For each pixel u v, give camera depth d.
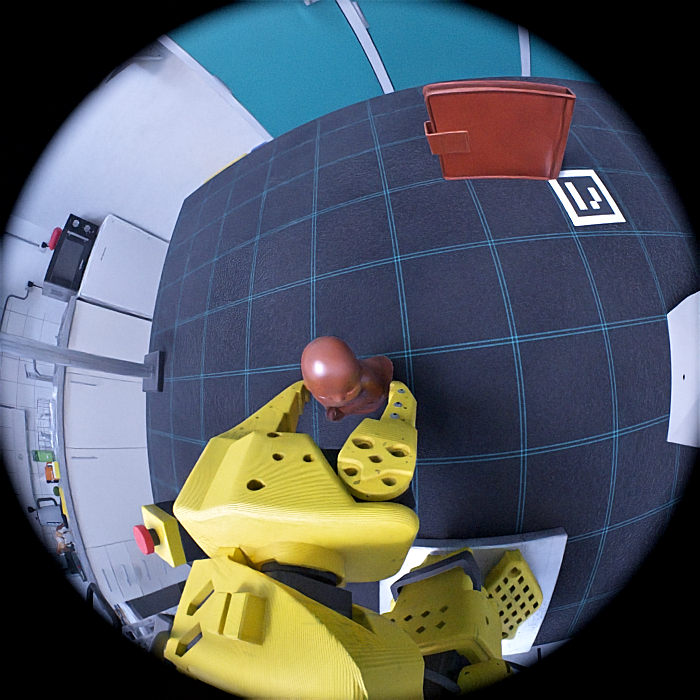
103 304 1.070
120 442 1.059
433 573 0.091
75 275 0.899
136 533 0.192
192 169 0.943
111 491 0.911
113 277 1.084
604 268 0.133
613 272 0.129
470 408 0.165
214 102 0.617
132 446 1.129
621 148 0.118
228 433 0.087
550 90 0.081
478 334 0.171
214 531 0.051
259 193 0.303
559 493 0.125
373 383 0.137
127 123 0.538
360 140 0.252
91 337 0.972
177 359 0.309
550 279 0.153
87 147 0.529
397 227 0.211
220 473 0.063
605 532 0.096
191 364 0.292
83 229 0.901
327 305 0.224
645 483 0.089
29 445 0.693
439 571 0.090
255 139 0.859
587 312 0.138
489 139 0.141
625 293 0.123
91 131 0.465
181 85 0.485
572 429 0.131
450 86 0.111
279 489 0.053
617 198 0.126
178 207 1.184
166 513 0.231
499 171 0.171
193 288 0.321
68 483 0.681
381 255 0.212
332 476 0.058
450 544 0.141
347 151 0.256
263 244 0.275
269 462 0.061
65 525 0.654
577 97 0.139
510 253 0.169
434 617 0.060
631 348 0.117
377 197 0.225
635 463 0.099
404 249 0.205
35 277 0.824
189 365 0.294
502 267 0.170
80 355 0.212
